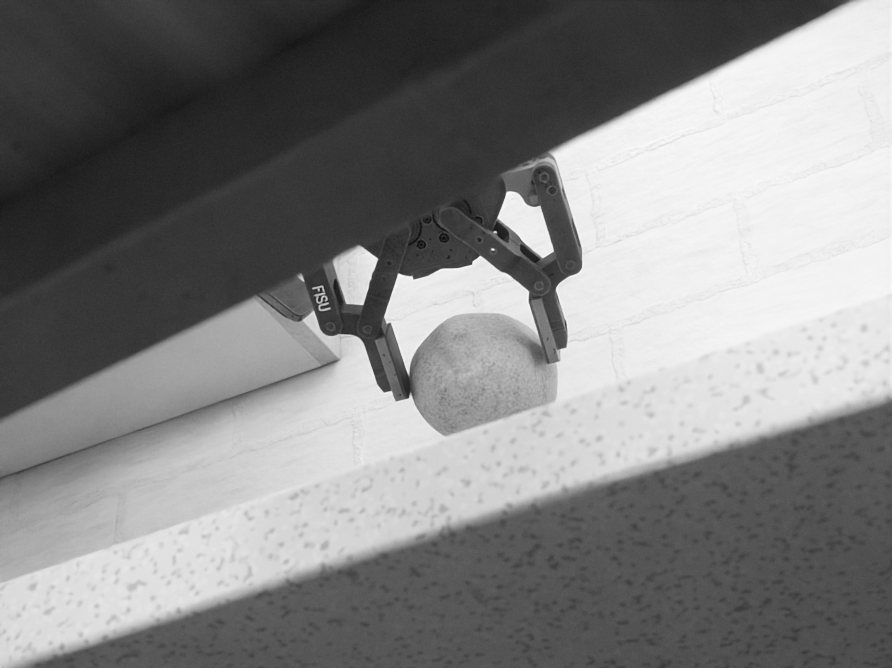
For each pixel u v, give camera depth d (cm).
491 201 89.4
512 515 57.1
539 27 34.5
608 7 34.1
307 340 146.9
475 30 35.4
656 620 63.0
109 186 40.1
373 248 90.6
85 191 40.6
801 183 137.4
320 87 37.4
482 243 89.5
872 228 132.1
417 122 36.3
